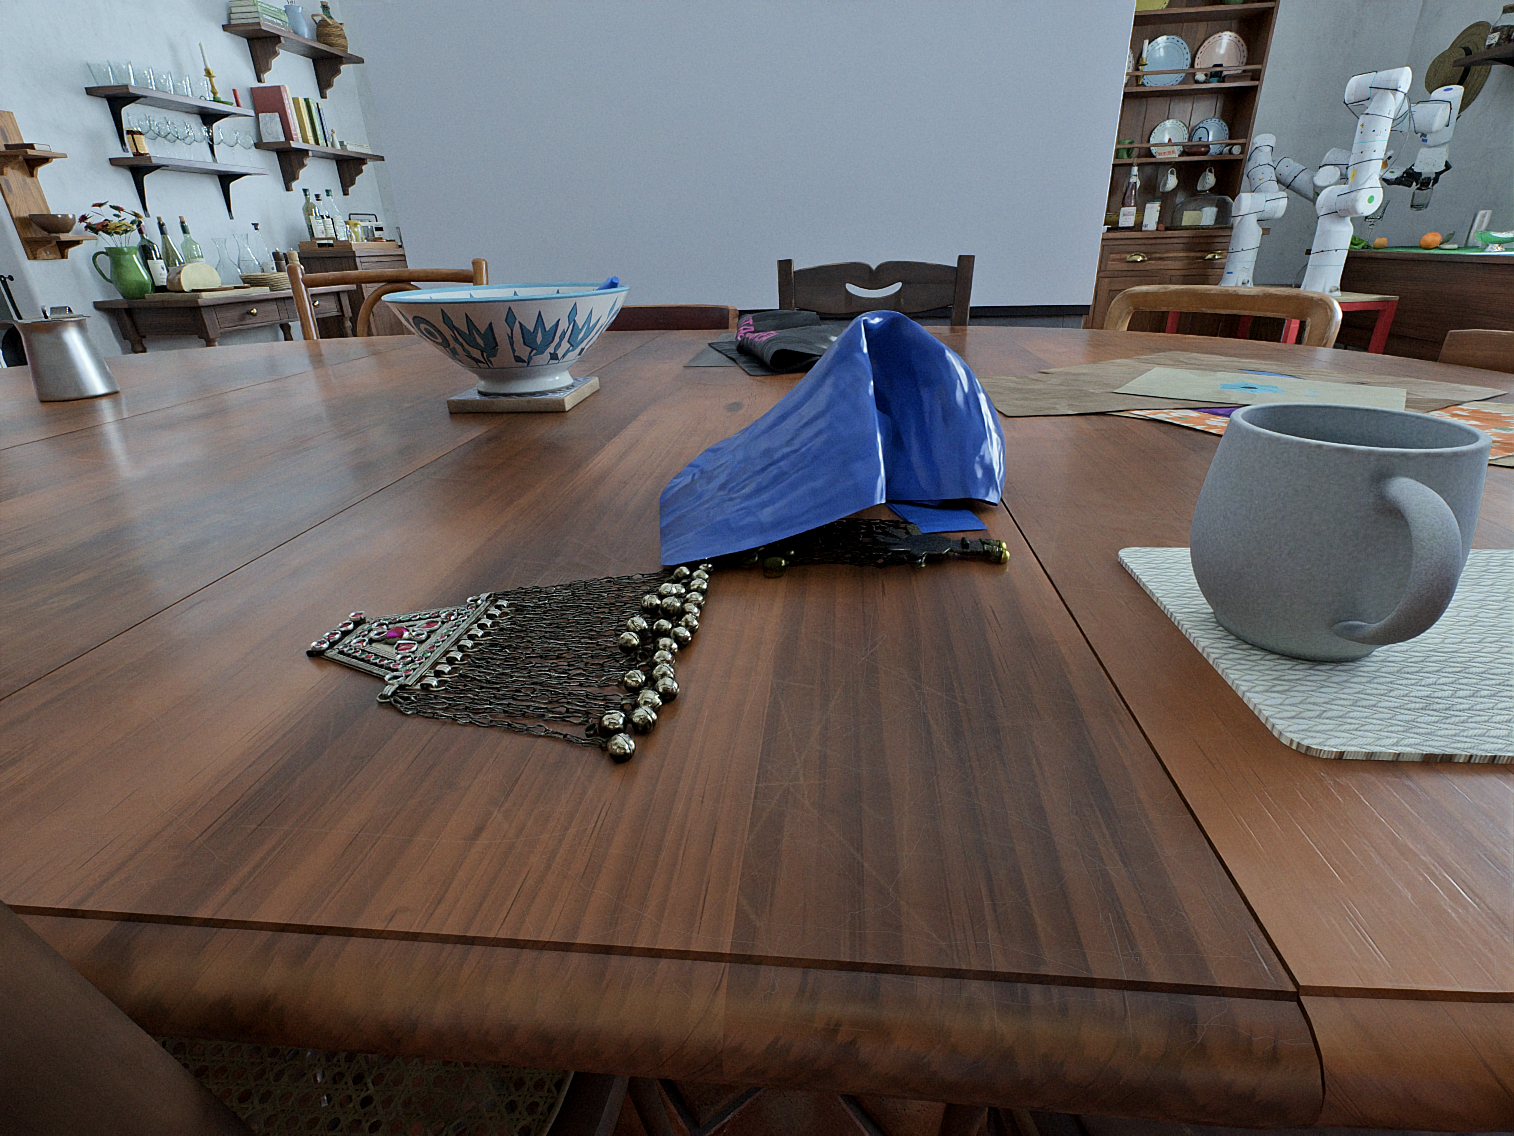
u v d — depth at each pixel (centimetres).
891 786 23.7
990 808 22.7
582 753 25.7
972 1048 16.9
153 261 312.4
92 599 38.3
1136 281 392.2
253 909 19.9
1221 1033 16.7
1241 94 391.0
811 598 36.2
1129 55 392.3
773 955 18.2
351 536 45.7
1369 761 24.2
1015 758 24.8
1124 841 21.3
